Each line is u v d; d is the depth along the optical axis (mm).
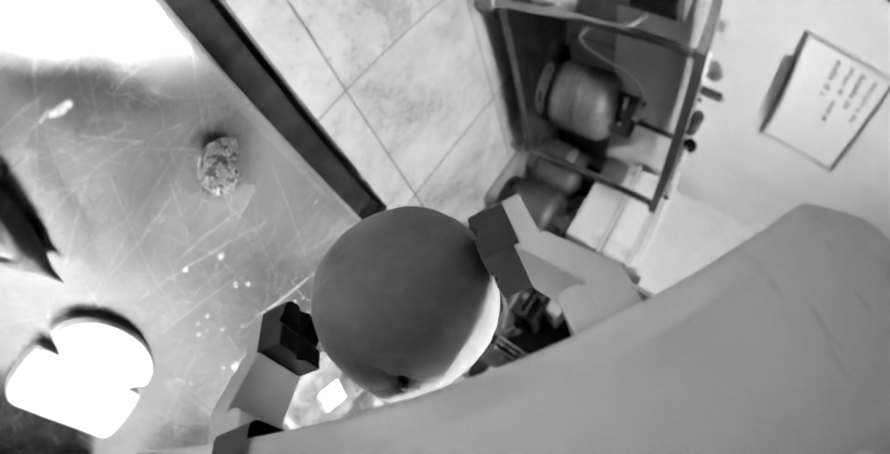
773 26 1042
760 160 1639
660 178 1514
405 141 1474
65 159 146
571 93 1667
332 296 92
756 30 1123
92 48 135
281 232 321
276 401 95
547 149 2420
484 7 1363
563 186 2380
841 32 790
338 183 462
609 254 2028
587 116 1658
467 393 54
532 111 1874
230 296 299
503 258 84
